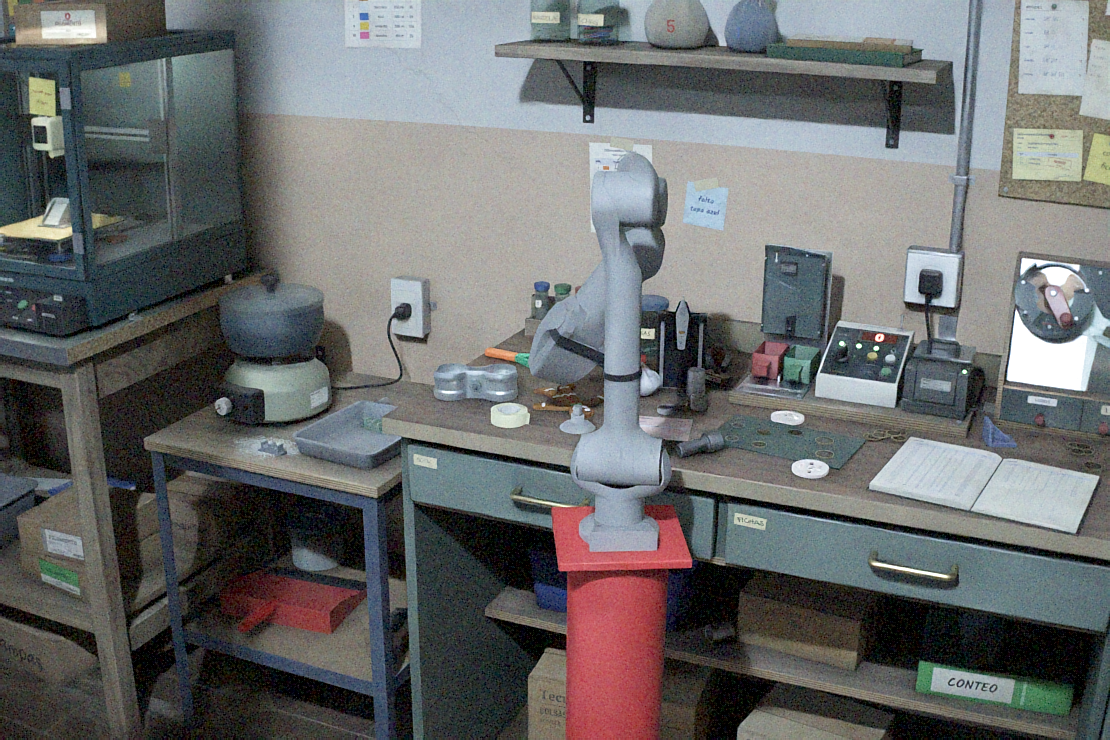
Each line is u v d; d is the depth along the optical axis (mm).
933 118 2060
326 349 2687
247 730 2493
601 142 2305
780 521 1771
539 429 1923
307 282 2656
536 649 2616
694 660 2199
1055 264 1943
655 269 1754
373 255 2571
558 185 2364
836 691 2107
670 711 2288
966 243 2099
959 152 2041
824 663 2163
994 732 2340
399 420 1955
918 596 1721
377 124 2477
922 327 2172
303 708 2574
